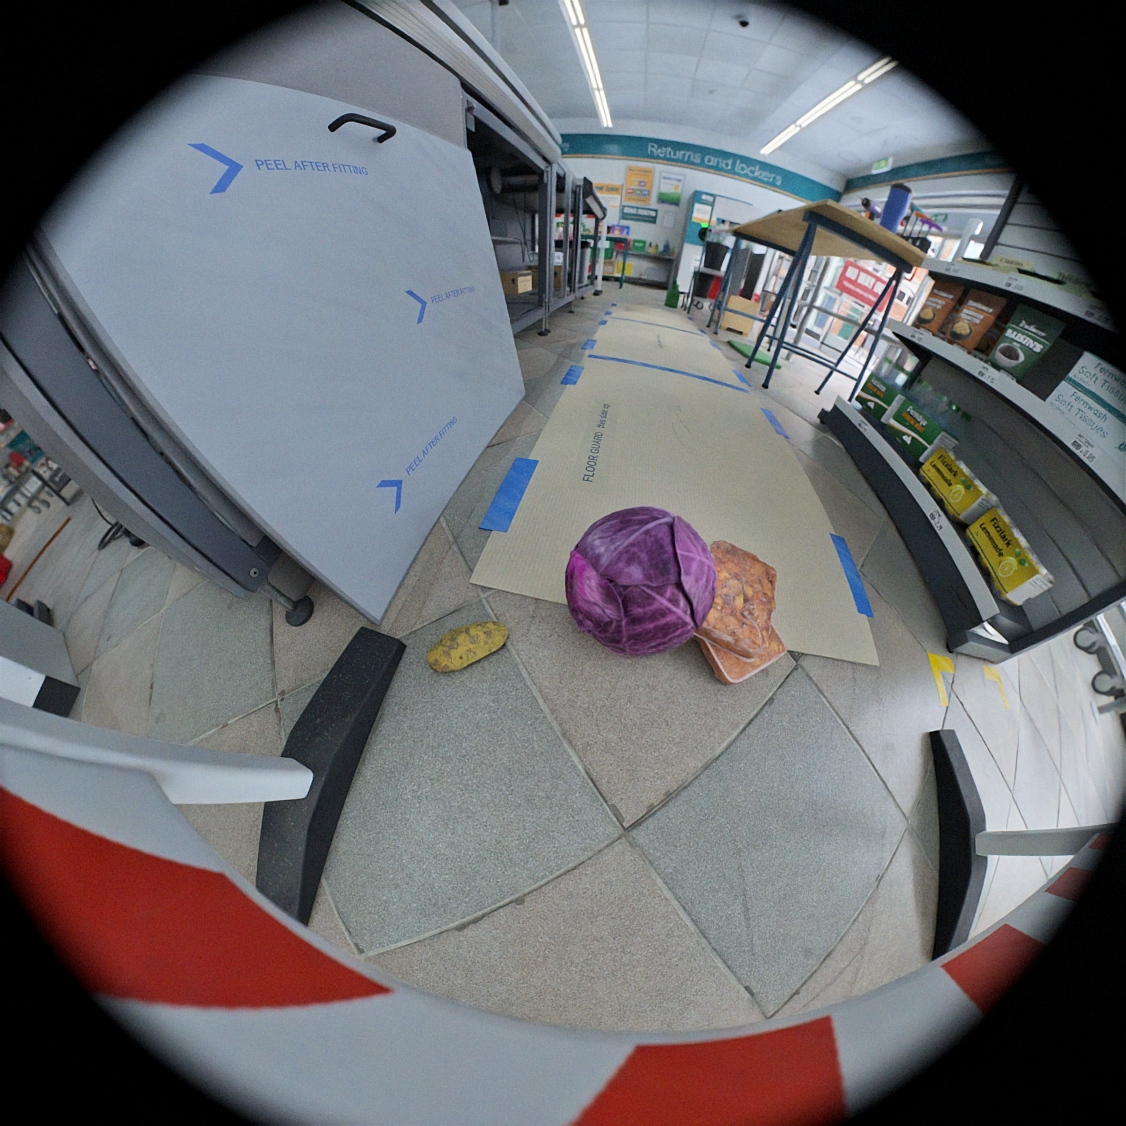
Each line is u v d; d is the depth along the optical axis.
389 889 0.195
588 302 1.989
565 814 0.252
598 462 0.556
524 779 0.271
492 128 0.272
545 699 0.320
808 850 0.202
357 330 0.240
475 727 0.300
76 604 0.322
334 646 0.343
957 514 0.344
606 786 0.267
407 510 0.389
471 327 0.441
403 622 0.367
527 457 0.566
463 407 0.476
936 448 0.404
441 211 0.273
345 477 0.280
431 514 0.443
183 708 0.261
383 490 0.340
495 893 0.203
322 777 0.212
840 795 0.231
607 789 0.265
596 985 0.145
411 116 0.139
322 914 0.164
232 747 0.249
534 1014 0.125
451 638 0.322
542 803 0.258
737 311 1.540
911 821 0.185
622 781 0.270
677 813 0.247
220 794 0.114
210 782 0.108
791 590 0.400
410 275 0.277
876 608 0.383
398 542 0.380
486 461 0.559
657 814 0.248
